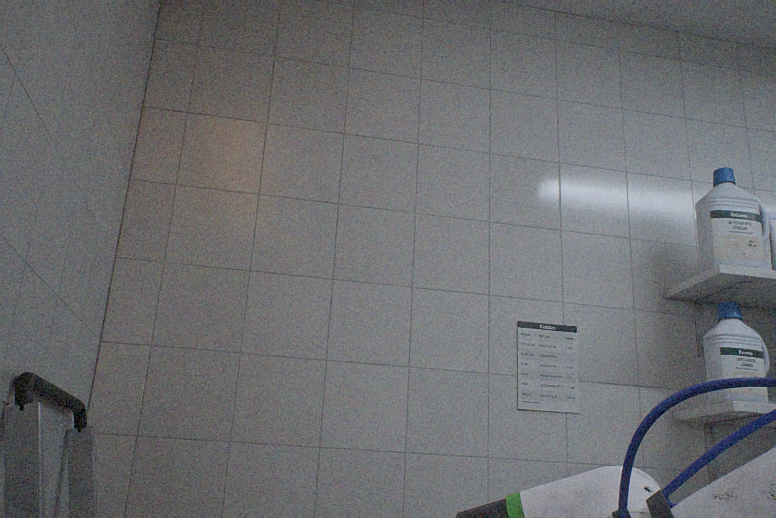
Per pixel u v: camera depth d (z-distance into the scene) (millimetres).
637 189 2038
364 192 1874
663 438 1826
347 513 1626
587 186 2009
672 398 516
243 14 1966
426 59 2035
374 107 1956
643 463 1797
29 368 1149
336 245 1815
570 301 1892
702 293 1880
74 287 1367
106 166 1517
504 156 1987
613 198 2014
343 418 1689
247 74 1913
